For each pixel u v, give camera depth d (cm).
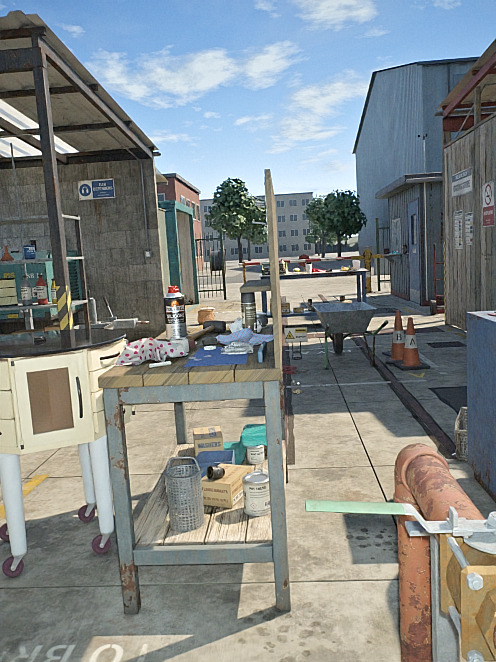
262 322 289.8
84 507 279.3
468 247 745.4
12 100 585.0
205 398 192.8
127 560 202.1
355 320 597.0
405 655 143.2
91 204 798.5
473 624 78.7
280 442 192.9
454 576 85.0
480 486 294.0
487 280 681.8
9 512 229.8
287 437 390.4
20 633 198.6
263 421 430.8
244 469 242.9
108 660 182.5
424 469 120.5
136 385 192.2
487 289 683.4
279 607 201.0
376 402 463.9
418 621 139.6
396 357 615.1
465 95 739.0
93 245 806.1
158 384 191.7
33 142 687.7
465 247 758.0
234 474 238.1
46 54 440.3
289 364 640.7
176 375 190.9
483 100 824.9
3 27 426.0
